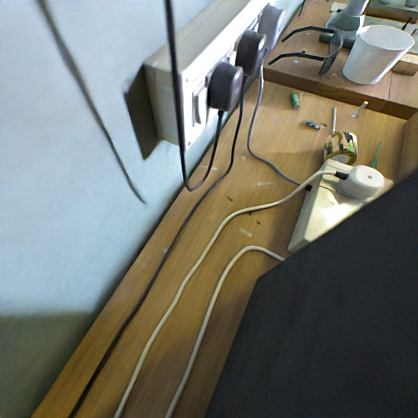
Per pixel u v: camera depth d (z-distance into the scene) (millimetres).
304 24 676
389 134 470
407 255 76
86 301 283
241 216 381
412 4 648
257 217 380
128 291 325
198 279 331
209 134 453
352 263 106
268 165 435
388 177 416
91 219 220
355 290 95
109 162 208
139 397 266
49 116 138
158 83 201
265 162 439
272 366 140
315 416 84
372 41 521
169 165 337
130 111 204
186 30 217
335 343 92
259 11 282
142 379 274
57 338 258
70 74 138
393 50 447
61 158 159
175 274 336
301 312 135
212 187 404
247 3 240
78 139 165
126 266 353
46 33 117
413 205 84
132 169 249
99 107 170
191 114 227
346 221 132
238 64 269
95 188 206
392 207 96
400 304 70
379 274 85
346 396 74
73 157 168
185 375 271
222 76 219
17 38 107
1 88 110
